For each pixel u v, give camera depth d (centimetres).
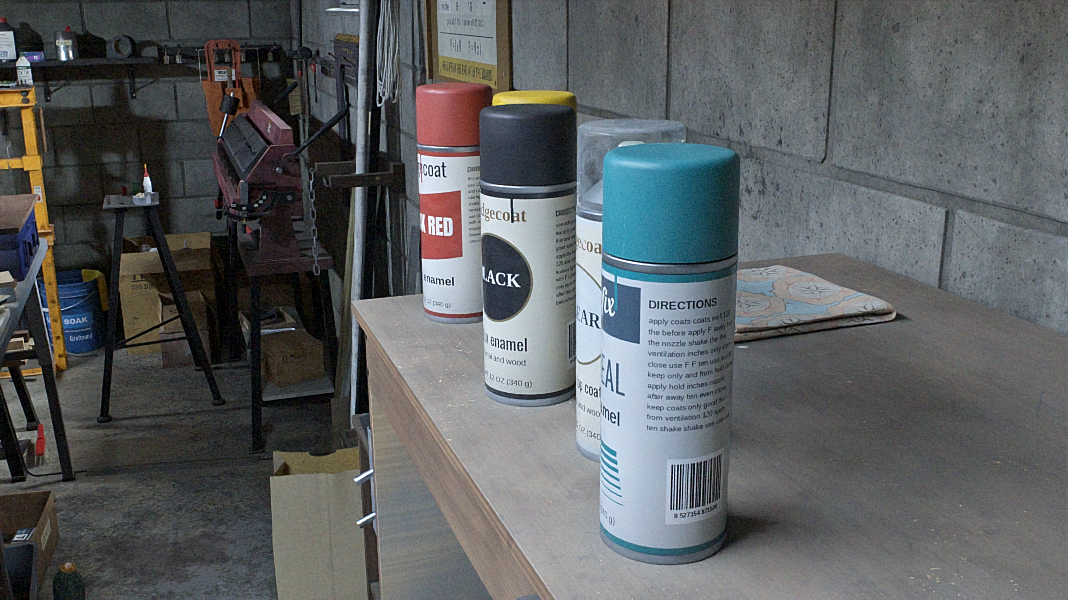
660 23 154.7
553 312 71.8
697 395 50.4
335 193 470.6
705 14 142.1
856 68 112.6
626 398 51.1
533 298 71.1
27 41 521.1
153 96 546.9
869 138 111.7
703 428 51.0
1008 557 53.0
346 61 391.6
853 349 84.5
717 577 51.5
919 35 102.8
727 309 50.3
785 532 55.8
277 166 387.6
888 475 62.2
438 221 89.9
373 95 327.9
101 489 386.0
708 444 51.5
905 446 66.2
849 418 70.7
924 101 103.1
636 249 48.9
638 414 50.9
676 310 49.1
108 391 447.4
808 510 58.1
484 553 65.5
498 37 224.6
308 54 471.4
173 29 542.0
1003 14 92.3
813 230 123.1
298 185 391.9
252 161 388.0
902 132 106.6
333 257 497.4
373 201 336.4
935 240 103.5
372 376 98.3
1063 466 63.1
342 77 408.8
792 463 64.0
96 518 364.2
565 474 62.8
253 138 418.0
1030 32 89.7
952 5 98.1
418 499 104.9
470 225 89.9
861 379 77.9
